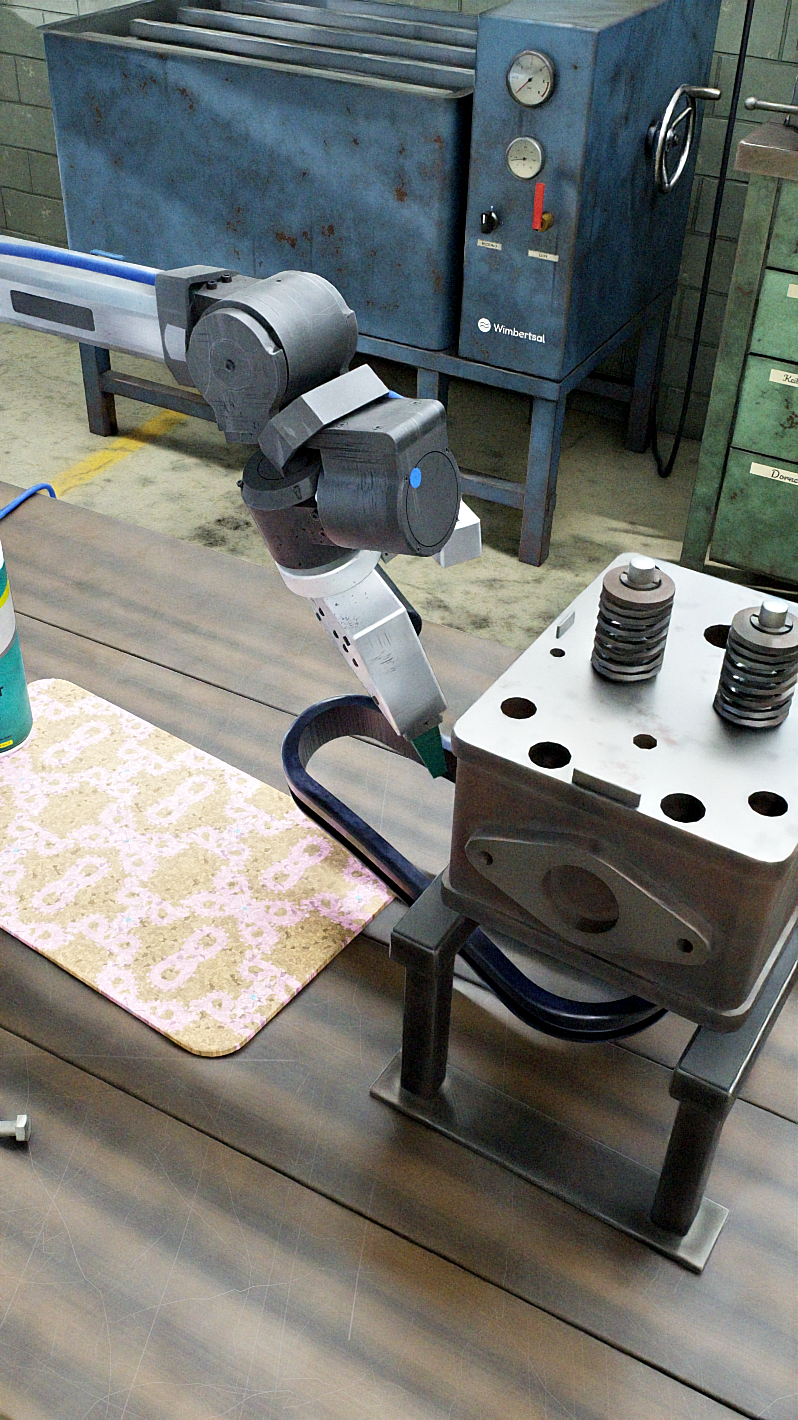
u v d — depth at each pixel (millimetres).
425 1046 718
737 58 2843
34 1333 643
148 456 3206
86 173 2875
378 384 691
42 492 3053
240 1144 728
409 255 2602
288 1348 641
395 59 2676
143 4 2979
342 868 892
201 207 2777
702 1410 623
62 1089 753
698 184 3021
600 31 2220
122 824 920
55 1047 776
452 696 1053
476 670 1082
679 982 616
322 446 673
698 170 3005
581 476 3186
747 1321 657
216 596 1157
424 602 2735
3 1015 793
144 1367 632
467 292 2583
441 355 2687
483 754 605
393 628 725
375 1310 657
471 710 627
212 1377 629
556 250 2450
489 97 2359
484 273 2544
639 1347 646
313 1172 716
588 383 3262
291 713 1032
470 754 609
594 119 2317
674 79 2612
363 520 675
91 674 1063
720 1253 686
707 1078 597
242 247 2781
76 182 2900
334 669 1077
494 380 2657
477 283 2563
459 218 2564
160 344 697
